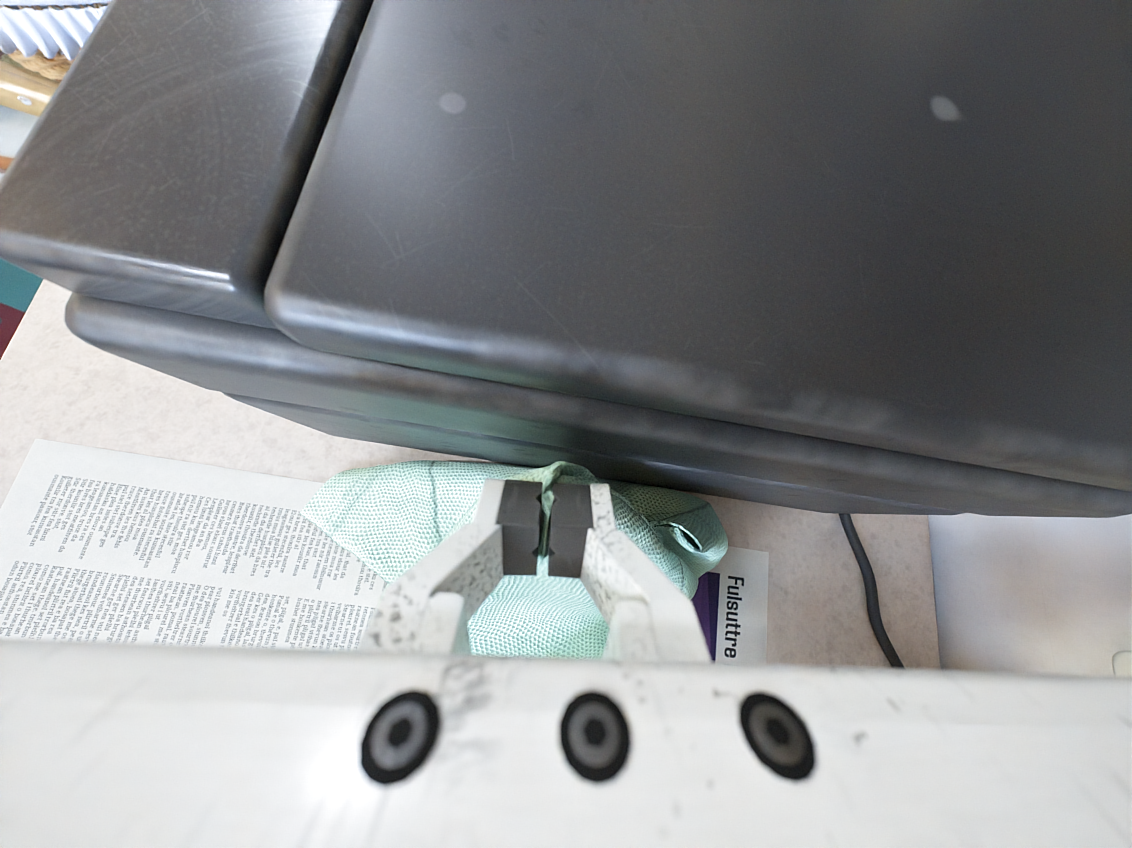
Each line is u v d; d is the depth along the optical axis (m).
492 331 0.070
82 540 0.182
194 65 0.079
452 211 0.074
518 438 0.124
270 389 0.105
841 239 0.084
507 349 0.071
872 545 0.229
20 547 0.178
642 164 0.082
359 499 0.189
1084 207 0.096
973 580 0.220
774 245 0.082
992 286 0.086
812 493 0.148
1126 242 0.095
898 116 0.095
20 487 0.184
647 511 0.183
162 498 0.190
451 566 0.065
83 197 0.070
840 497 0.148
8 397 0.192
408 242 0.072
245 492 0.195
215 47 0.081
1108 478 0.086
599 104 0.085
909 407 0.077
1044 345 0.084
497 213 0.075
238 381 0.100
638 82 0.088
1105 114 0.105
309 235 0.070
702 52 0.092
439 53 0.083
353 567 0.193
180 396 0.202
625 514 0.124
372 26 0.083
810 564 0.222
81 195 0.070
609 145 0.082
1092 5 0.117
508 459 0.184
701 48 0.092
